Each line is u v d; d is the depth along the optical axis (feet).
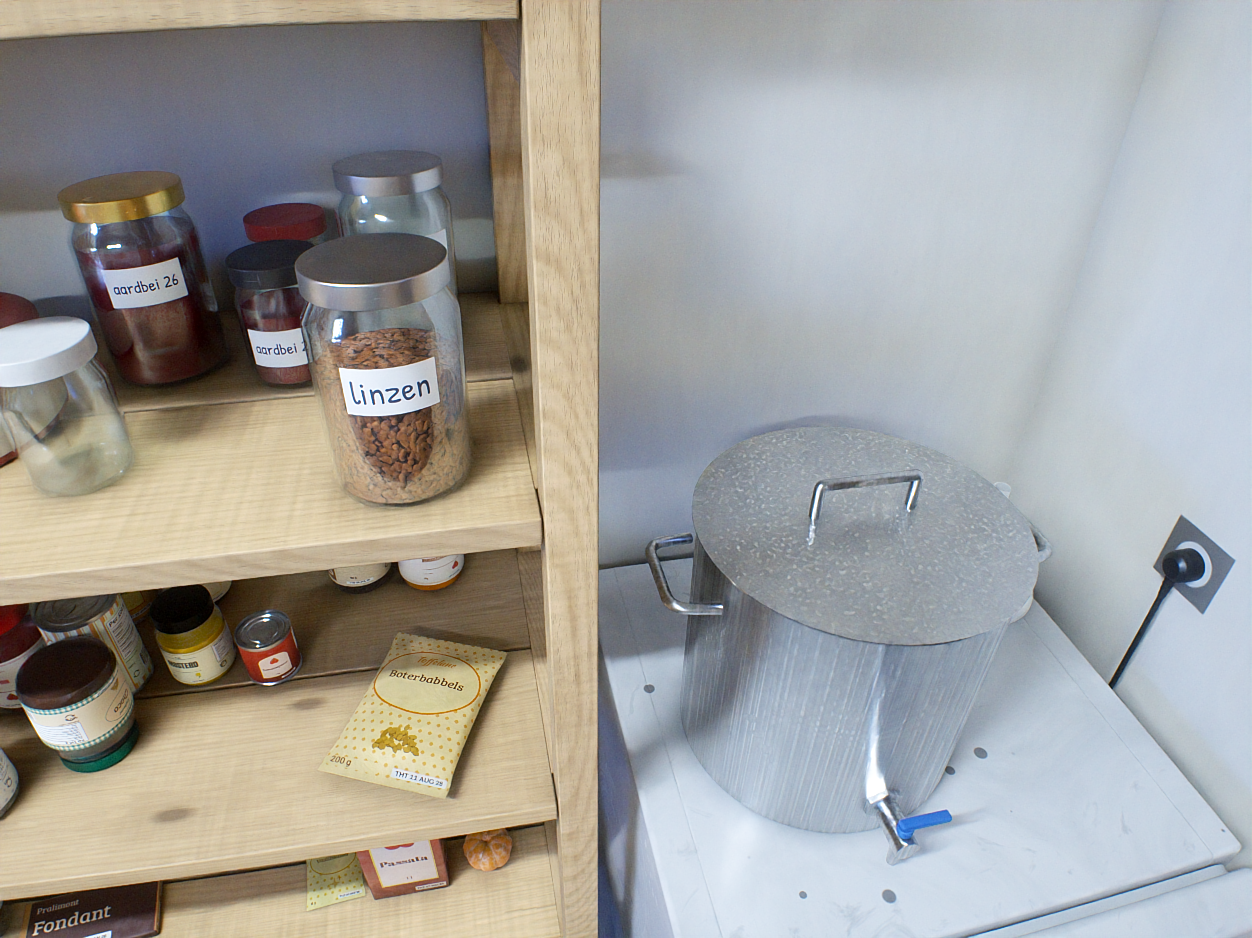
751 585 1.987
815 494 2.130
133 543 1.540
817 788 2.224
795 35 2.367
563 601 1.774
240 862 2.099
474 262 2.567
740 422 3.160
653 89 2.375
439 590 2.946
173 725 2.415
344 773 2.243
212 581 1.553
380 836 2.155
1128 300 2.863
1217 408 2.542
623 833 2.914
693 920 2.138
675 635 3.010
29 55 1.975
